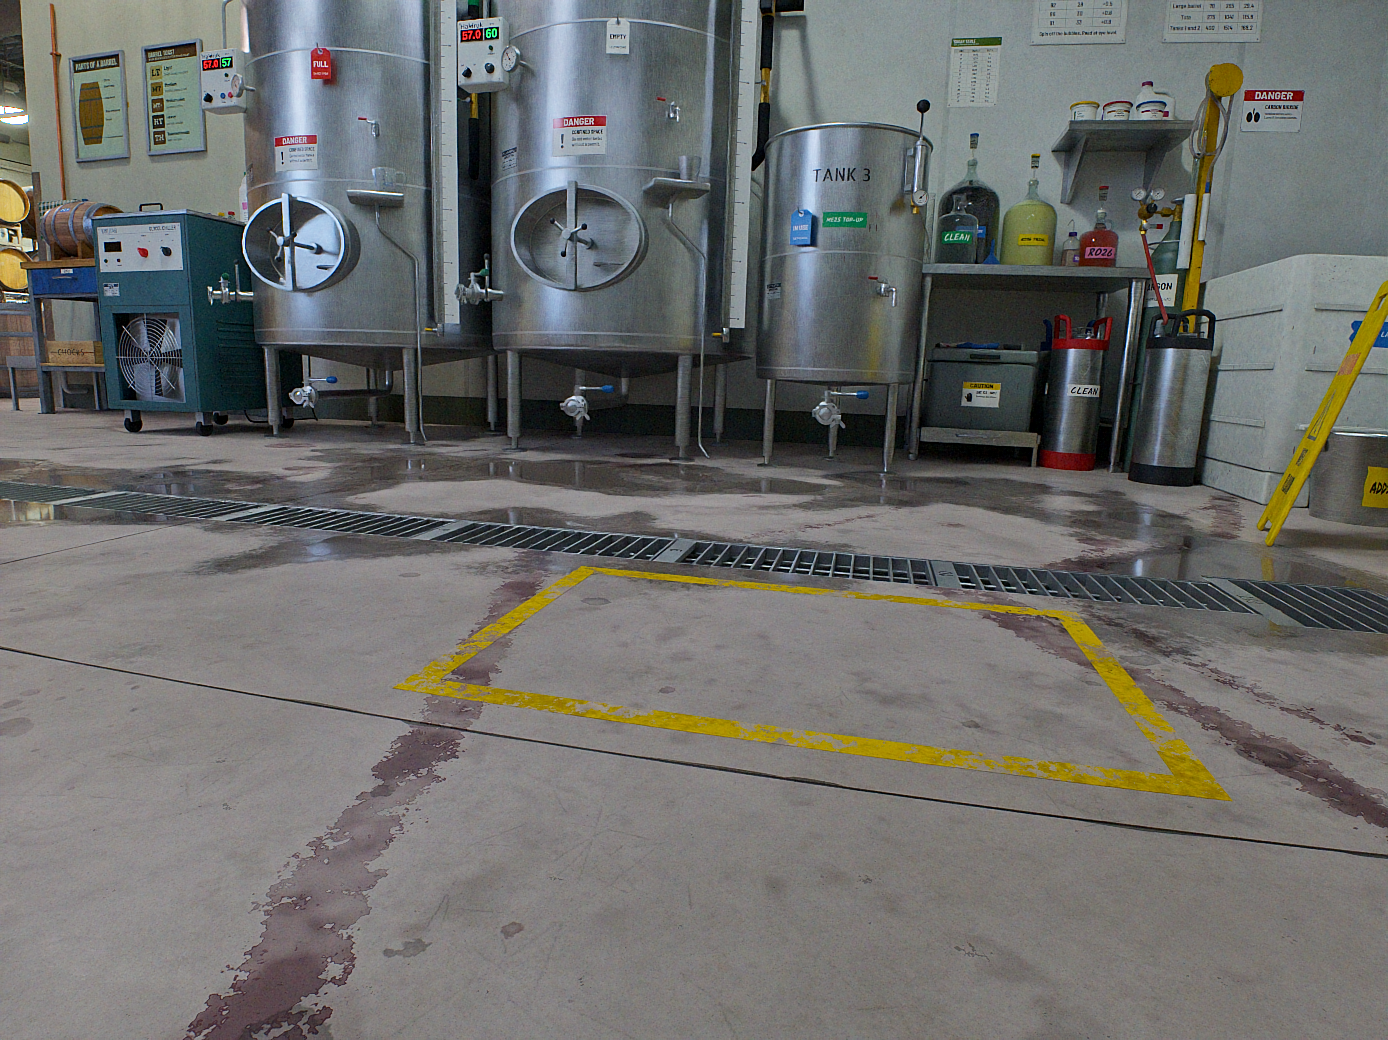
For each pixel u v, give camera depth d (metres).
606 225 2.657
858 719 0.755
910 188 2.407
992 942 0.453
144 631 0.916
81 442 2.901
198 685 0.776
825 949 0.446
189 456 2.569
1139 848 0.549
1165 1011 0.400
